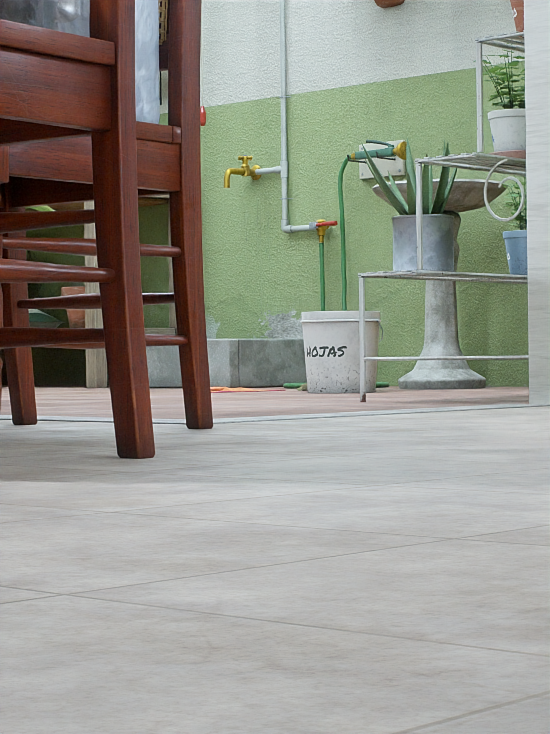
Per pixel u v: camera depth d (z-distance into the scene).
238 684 0.582
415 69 5.935
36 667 0.618
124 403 1.896
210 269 6.609
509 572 0.871
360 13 6.096
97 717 0.531
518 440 2.183
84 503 1.316
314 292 6.257
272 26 6.379
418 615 0.732
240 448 2.075
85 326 6.312
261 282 6.432
